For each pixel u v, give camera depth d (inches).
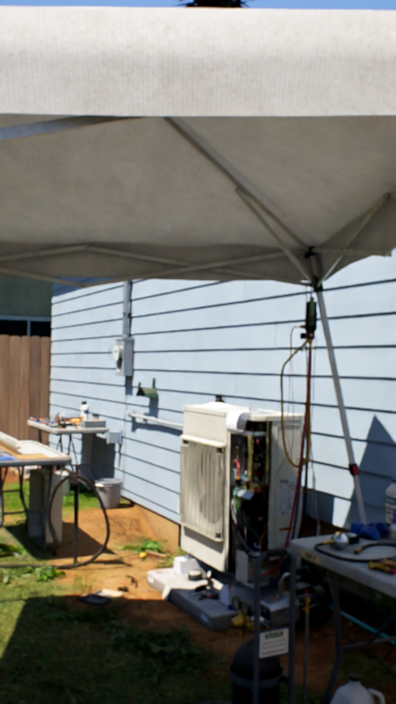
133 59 49.01
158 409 257.49
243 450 165.54
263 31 48.96
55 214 134.23
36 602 163.59
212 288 221.88
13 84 49.25
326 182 104.75
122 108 48.83
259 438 158.41
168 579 173.44
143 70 48.95
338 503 163.39
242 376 204.02
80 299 345.37
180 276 143.57
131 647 137.28
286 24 48.97
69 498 285.08
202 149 118.20
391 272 149.07
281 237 140.76
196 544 177.41
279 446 155.86
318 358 171.48
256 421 160.68
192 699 118.06
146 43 49.07
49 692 117.12
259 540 160.41
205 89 48.77
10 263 144.10
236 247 143.21
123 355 278.28
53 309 388.90
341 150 90.85
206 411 174.04
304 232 139.16
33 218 135.77
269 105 48.55
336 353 165.40
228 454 164.51
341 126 84.19
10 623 150.79
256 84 48.70
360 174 96.43
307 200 117.81
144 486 267.18
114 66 49.03
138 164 121.02
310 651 136.18
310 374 138.48
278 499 155.61
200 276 143.64
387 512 116.64
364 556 100.95
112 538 242.10
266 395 191.67
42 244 143.89
